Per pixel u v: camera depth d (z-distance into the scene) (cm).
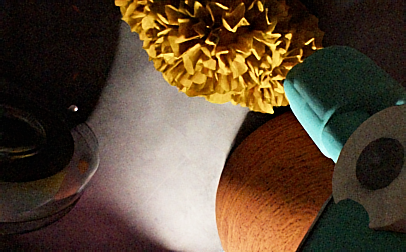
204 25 11.7
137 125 19.6
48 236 24.0
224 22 11.4
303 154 15.7
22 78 19.3
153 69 18.1
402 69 16.5
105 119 19.7
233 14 11.6
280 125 17.1
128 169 20.9
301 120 10.1
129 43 17.7
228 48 11.9
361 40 16.2
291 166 15.7
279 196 15.7
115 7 17.0
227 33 11.7
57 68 18.8
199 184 20.6
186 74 12.5
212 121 18.9
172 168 20.4
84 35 17.8
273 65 12.6
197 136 19.3
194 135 19.3
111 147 20.4
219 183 19.4
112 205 22.1
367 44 16.2
